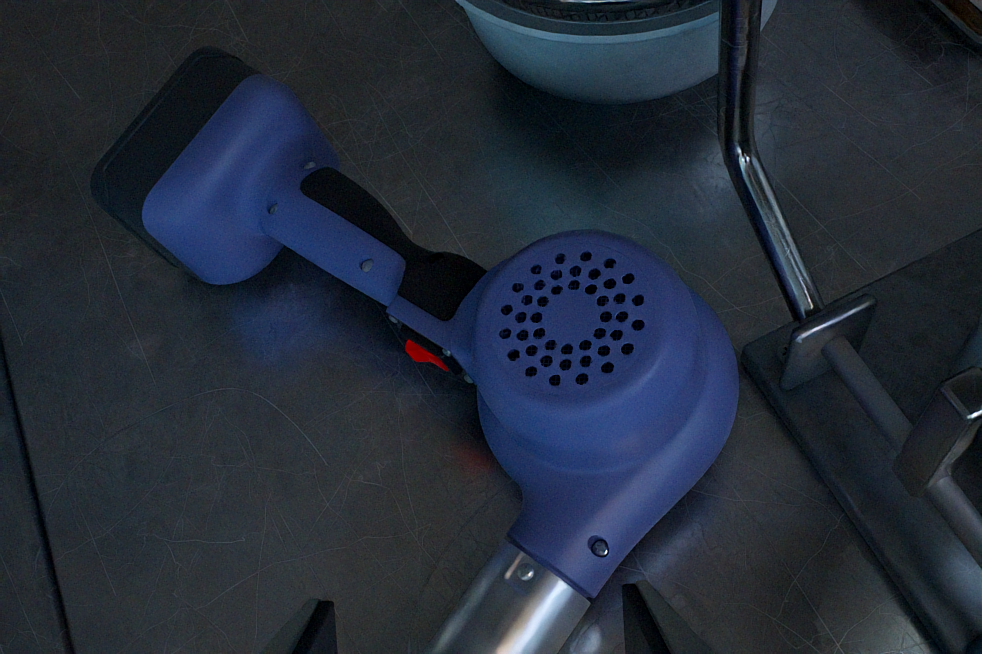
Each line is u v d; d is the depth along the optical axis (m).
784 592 0.335
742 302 0.388
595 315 0.289
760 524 0.347
